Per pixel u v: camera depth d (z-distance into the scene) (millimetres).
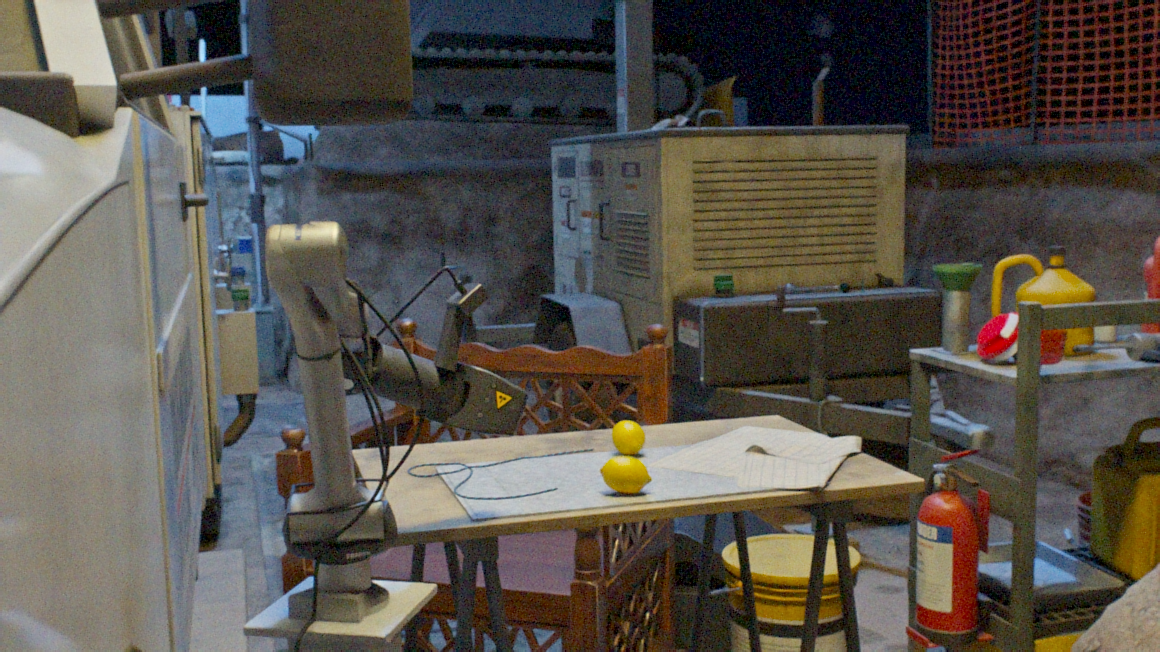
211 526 4156
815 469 1876
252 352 3833
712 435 2166
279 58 1438
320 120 1474
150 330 1439
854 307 4382
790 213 4639
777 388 4313
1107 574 2817
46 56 1276
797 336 4333
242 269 4782
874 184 4718
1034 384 2553
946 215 6255
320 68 1453
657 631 2904
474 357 3078
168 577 1481
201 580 2651
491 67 8204
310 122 1478
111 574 916
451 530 1638
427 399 1547
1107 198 5141
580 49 8519
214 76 1480
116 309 1071
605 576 2532
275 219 9909
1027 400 2552
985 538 2704
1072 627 2669
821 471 1853
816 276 4701
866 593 3622
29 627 574
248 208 9840
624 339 4940
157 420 1455
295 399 6929
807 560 2805
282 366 8132
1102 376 2641
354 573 1407
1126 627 1994
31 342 626
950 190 6308
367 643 1343
